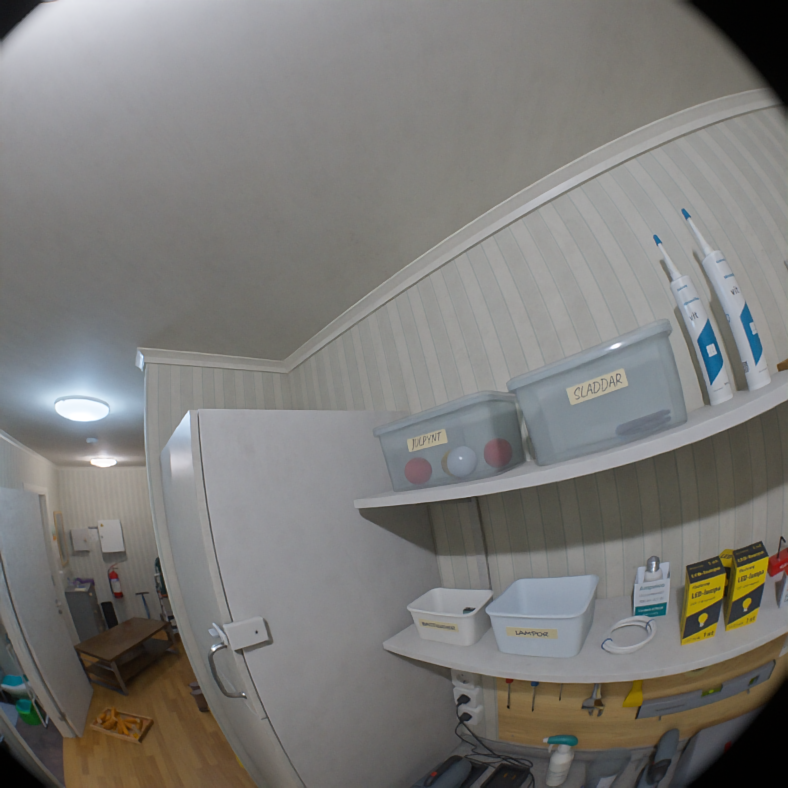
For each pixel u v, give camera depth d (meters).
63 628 1.283
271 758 0.356
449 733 0.569
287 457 0.595
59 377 0.923
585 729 0.320
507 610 0.474
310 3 0.174
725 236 0.269
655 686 0.248
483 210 0.657
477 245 0.730
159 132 0.311
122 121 0.256
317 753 0.355
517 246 0.649
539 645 0.354
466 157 0.497
